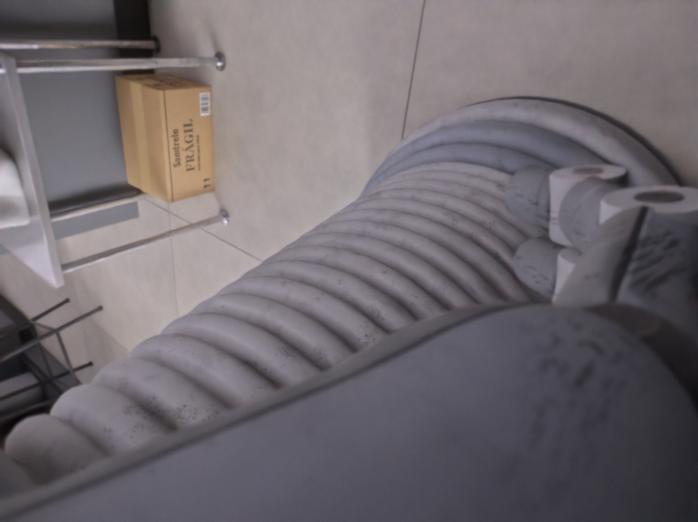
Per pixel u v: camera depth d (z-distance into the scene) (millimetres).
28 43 1144
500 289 487
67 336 2742
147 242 1271
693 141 708
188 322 423
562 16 756
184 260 1694
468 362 57
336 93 1063
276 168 1258
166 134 1254
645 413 57
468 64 867
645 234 108
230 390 340
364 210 574
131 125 1320
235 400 337
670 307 82
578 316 67
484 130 702
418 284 460
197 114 1305
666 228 114
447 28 869
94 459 290
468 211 558
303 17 1051
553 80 792
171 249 1724
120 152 1449
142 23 1361
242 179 1357
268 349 367
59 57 1232
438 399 53
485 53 843
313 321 393
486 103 767
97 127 1369
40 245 1079
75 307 2511
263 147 1262
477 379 55
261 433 51
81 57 1271
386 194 623
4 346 2932
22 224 1051
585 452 52
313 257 493
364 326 396
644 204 126
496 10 810
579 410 54
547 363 58
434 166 683
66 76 1260
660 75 706
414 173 672
